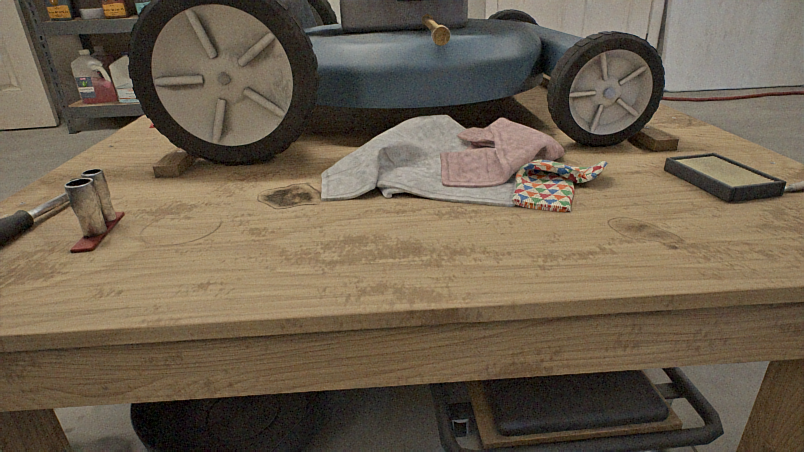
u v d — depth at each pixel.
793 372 0.658
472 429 0.846
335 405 0.905
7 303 0.483
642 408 0.735
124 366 0.485
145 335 0.446
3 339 0.440
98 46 2.779
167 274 0.521
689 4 2.887
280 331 0.452
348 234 0.587
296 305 0.462
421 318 0.454
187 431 0.859
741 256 0.511
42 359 0.477
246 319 0.446
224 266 0.531
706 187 0.657
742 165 0.687
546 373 0.518
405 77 0.823
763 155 0.776
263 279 0.505
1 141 2.612
